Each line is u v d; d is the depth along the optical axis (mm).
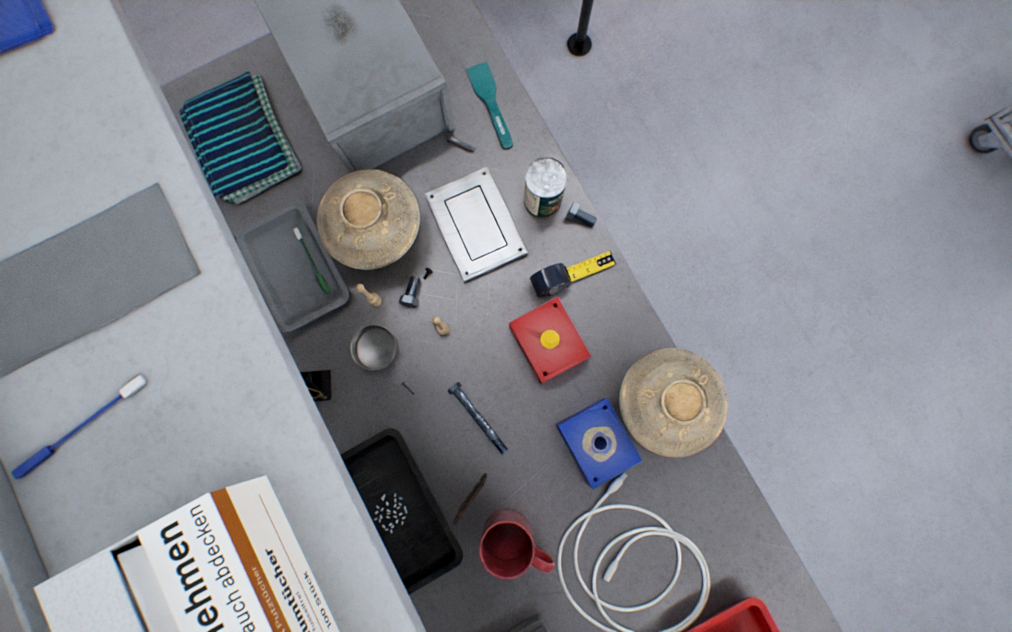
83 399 477
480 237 952
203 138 979
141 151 507
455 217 957
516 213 974
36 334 481
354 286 958
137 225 494
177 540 374
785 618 881
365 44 854
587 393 931
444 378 936
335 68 849
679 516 903
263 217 976
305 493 465
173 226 493
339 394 934
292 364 495
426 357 941
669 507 905
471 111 1000
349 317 951
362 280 960
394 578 465
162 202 497
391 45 853
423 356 941
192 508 377
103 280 488
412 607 470
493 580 892
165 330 485
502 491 911
